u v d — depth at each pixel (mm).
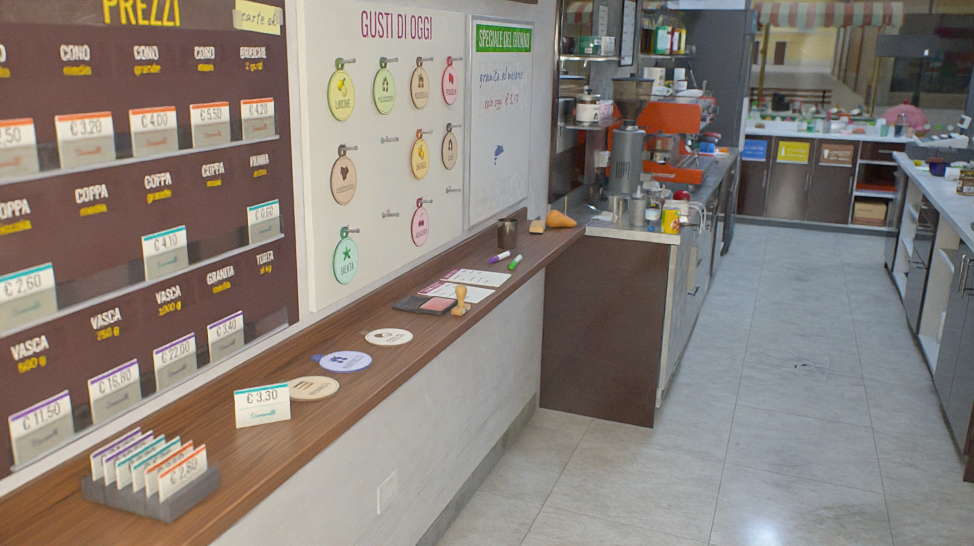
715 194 5170
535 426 3550
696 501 2986
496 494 3007
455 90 2318
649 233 3335
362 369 1671
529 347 3484
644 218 3432
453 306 2075
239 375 1543
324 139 1722
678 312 3649
